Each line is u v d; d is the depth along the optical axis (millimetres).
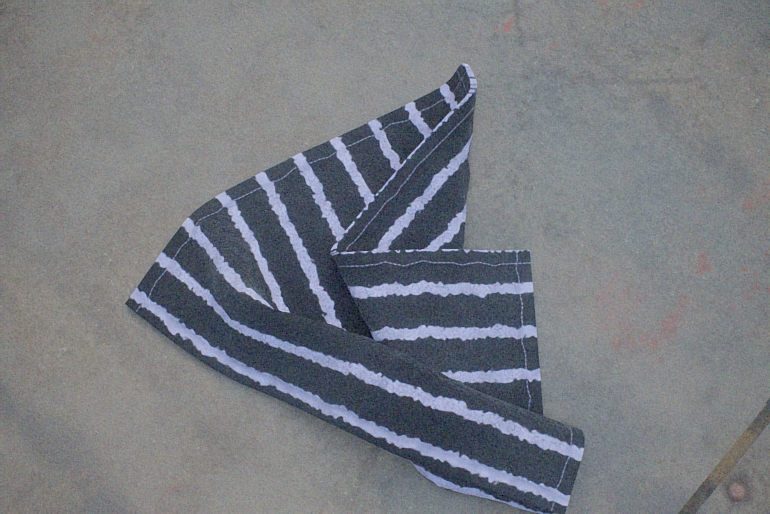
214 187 448
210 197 446
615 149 453
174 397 423
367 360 398
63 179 448
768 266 439
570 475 398
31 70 463
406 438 389
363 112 458
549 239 442
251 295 406
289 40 467
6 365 426
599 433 419
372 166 446
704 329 431
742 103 459
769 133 455
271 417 420
